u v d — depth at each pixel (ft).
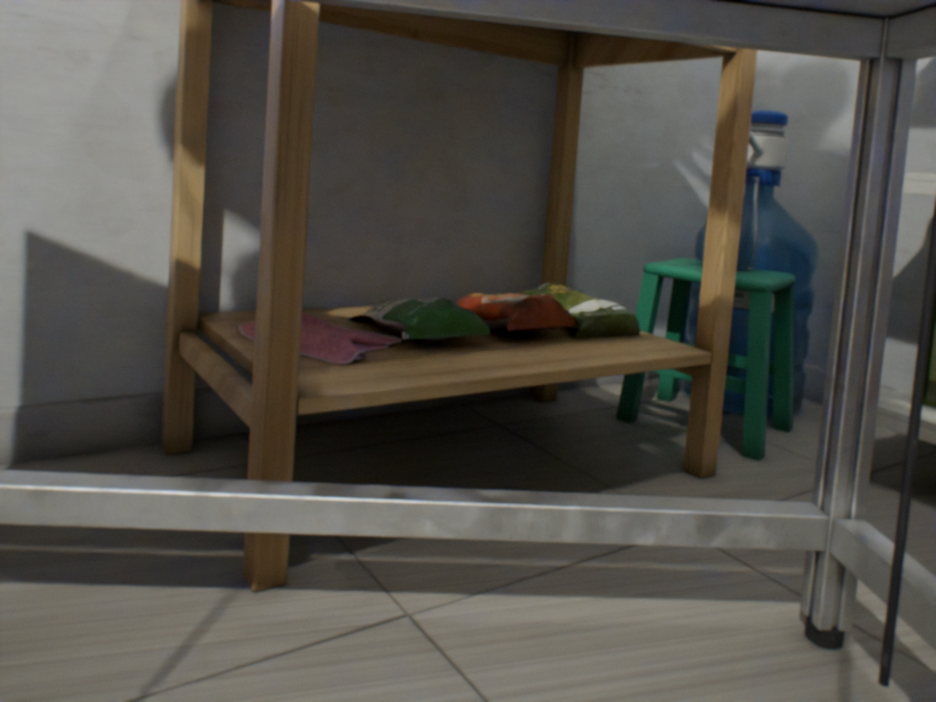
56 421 3.758
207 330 3.805
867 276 2.630
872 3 2.408
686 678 2.513
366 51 4.534
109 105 3.784
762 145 5.527
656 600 2.960
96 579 2.782
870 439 2.680
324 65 4.395
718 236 4.132
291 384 2.776
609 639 2.688
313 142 4.404
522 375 3.402
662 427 5.017
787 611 2.960
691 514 2.642
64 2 3.630
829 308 5.900
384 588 2.894
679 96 6.107
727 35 2.519
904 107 2.594
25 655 2.353
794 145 6.172
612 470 4.221
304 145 2.712
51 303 3.728
